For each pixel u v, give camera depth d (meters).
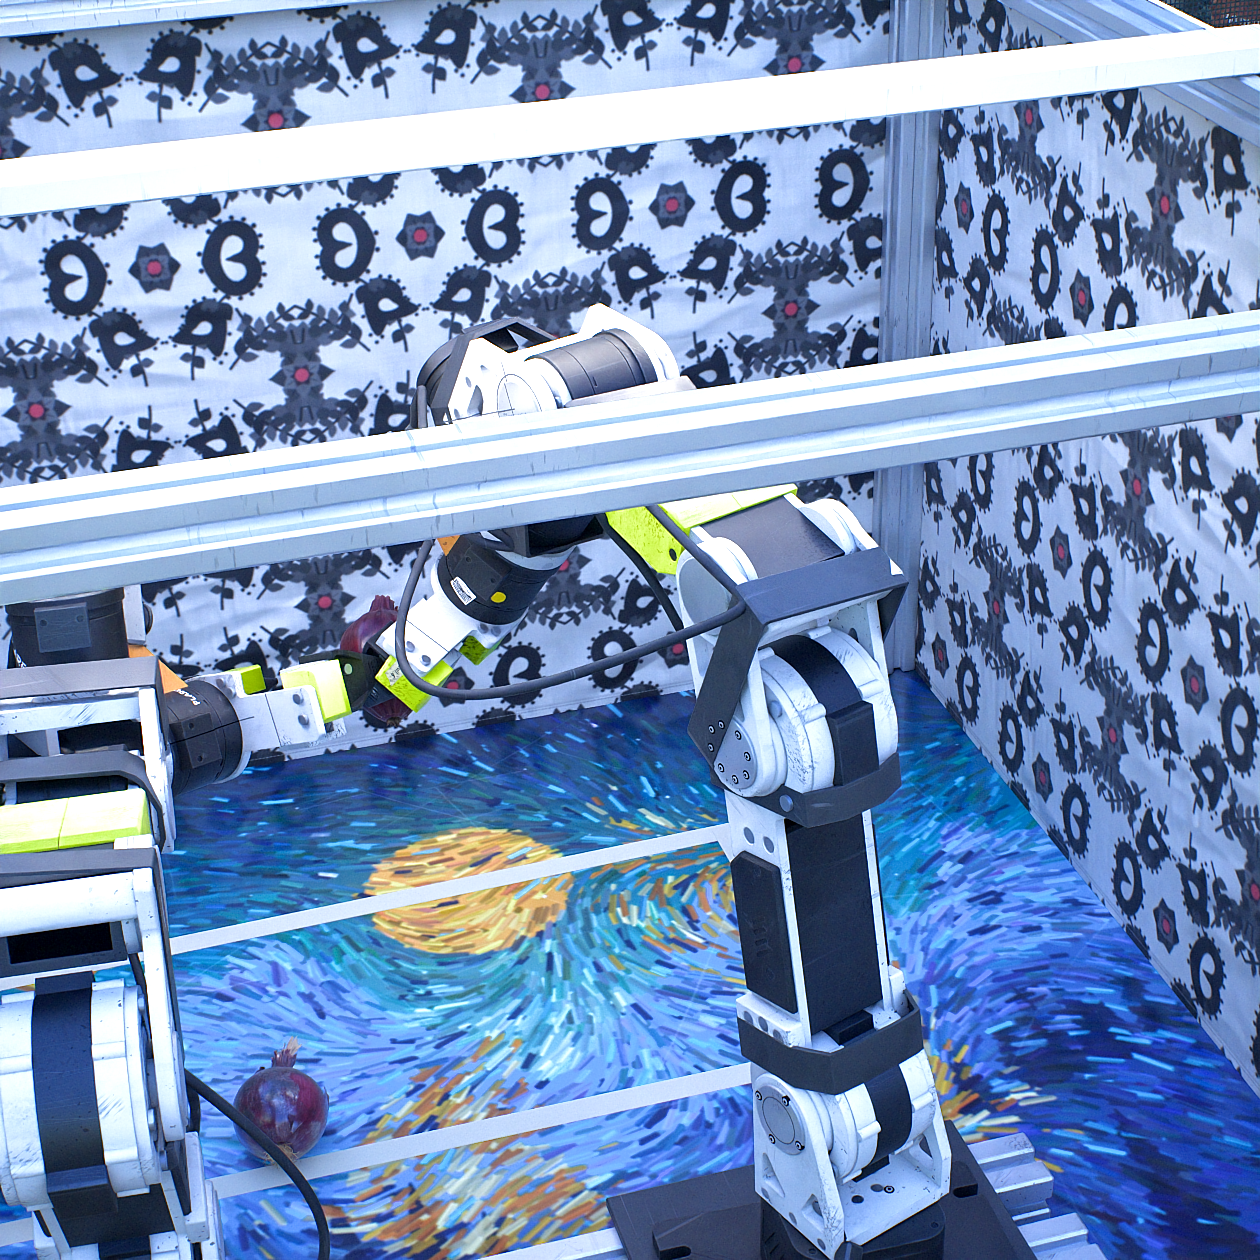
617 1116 1.362
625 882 1.569
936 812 1.635
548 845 1.610
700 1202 1.234
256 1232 1.285
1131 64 1.125
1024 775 1.630
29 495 0.757
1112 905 1.521
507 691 1.007
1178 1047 1.406
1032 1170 1.258
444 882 1.573
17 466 1.542
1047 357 0.846
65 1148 0.833
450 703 1.732
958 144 1.564
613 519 1.067
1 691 1.048
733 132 1.081
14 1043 0.839
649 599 1.740
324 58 1.471
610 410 0.807
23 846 0.919
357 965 1.495
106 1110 0.834
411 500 0.785
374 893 1.564
